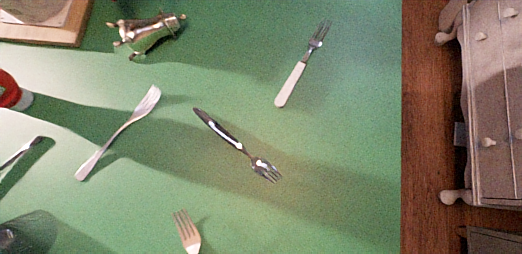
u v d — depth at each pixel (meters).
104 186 0.432
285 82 0.460
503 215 1.079
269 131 0.441
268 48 0.477
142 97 0.466
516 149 0.753
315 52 0.471
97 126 0.458
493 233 0.855
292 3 0.497
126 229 0.415
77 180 0.437
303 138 0.435
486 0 0.942
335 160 0.425
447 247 1.061
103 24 0.506
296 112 0.446
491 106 0.865
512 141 0.770
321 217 0.405
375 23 0.479
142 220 0.417
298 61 0.468
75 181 0.437
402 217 1.096
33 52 0.499
